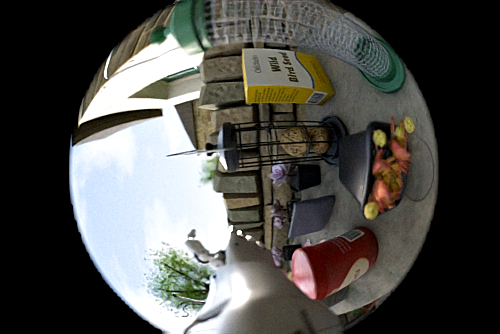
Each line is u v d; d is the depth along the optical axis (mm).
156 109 1809
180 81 1350
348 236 146
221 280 79
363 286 94
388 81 58
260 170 496
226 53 295
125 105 742
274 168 327
